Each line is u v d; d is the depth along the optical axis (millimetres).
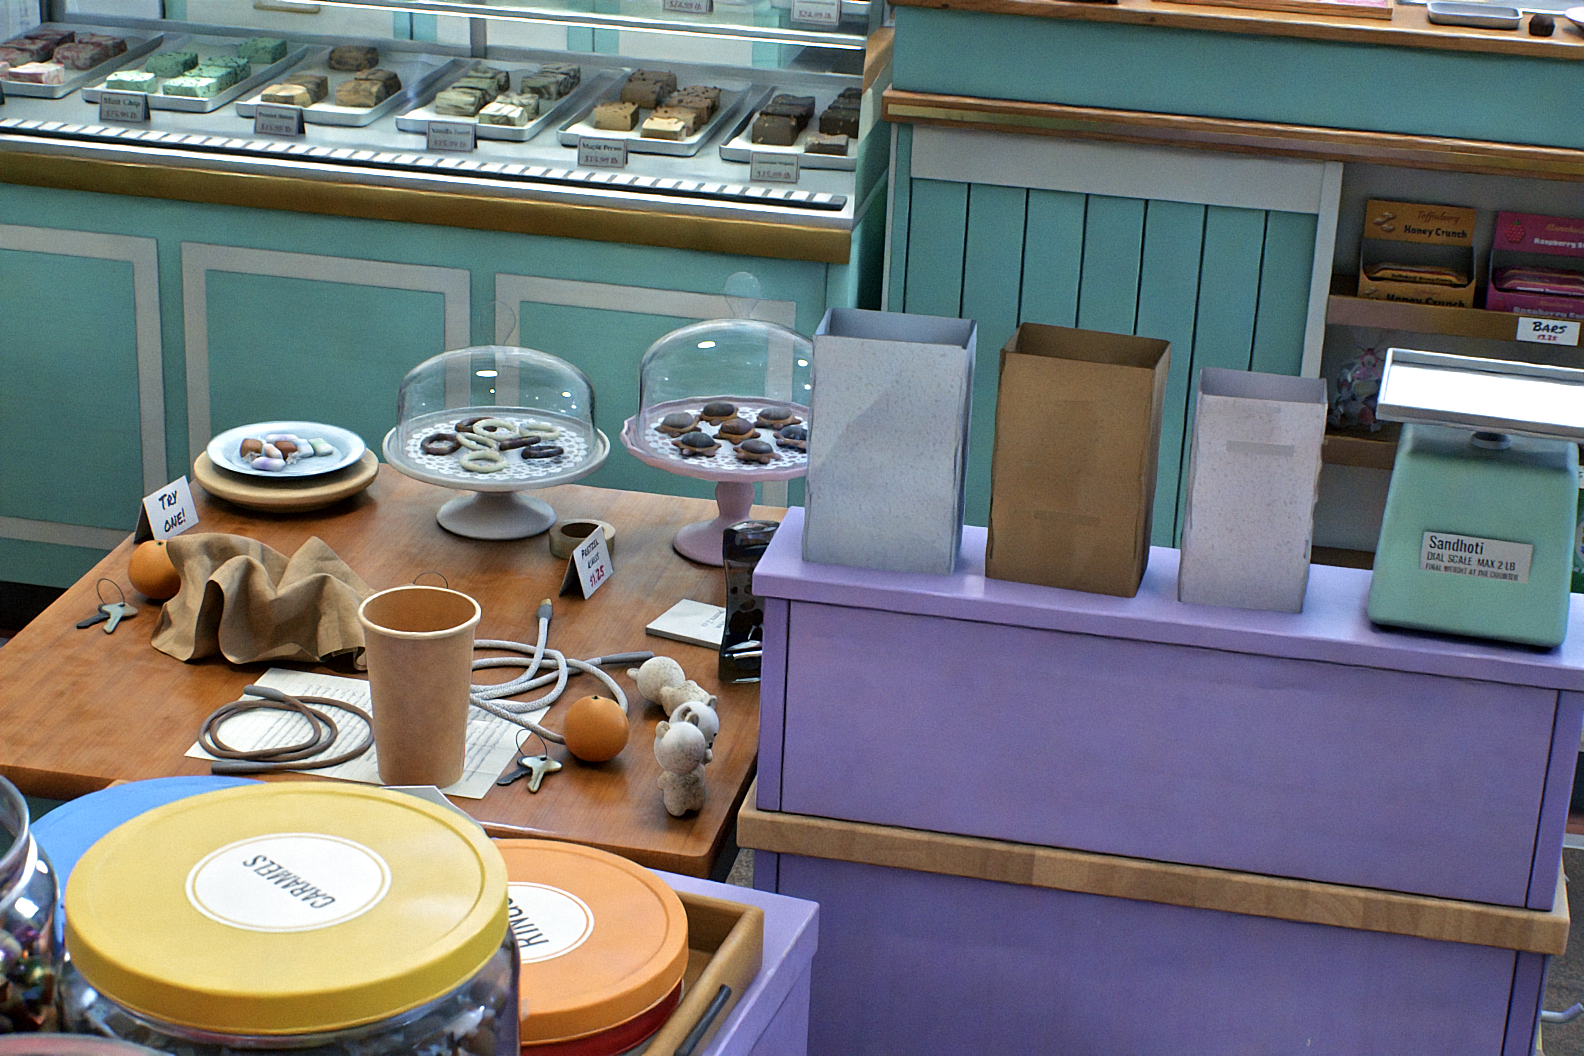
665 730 2060
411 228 3764
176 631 2310
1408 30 3453
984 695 1941
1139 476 1888
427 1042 1377
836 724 1971
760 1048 1831
